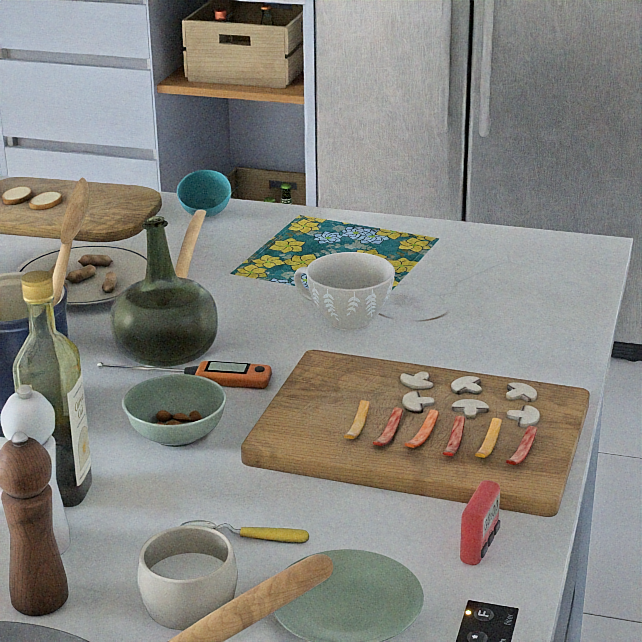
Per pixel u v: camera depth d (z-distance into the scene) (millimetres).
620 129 3349
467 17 3332
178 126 4006
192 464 1572
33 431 1346
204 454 1590
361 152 3561
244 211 2231
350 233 2145
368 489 1524
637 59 3263
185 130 4064
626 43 3253
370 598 1346
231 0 4100
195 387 1657
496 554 1417
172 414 1652
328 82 3501
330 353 1757
